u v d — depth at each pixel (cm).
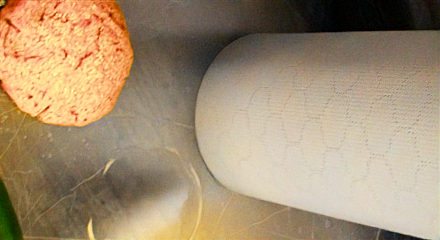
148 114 44.0
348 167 37.0
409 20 49.3
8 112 38.3
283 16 50.4
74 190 41.3
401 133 34.1
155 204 45.0
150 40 43.6
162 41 44.2
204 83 46.1
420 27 49.3
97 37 39.1
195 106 46.3
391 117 34.7
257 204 50.6
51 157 40.2
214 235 48.3
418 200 34.3
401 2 48.8
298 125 39.3
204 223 47.7
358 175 36.7
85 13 38.6
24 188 39.3
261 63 43.2
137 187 44.0
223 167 45.7
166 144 45.1
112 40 39.9
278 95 40.8
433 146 32.7
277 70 41.8
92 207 42.1
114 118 42.5
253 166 43.2
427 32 37.7
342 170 37.5
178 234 46.4
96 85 39.6
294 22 51.2
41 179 39.9
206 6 46.1
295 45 42.7
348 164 37.0
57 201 40.7
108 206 42.8
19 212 39.2
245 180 44.9
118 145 42.9
